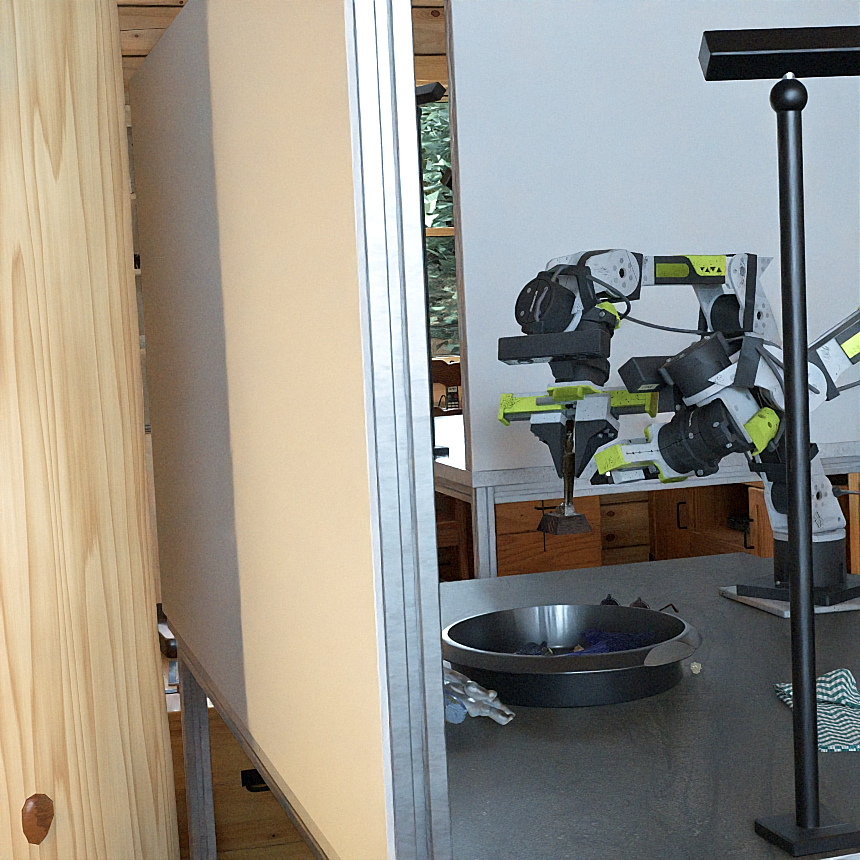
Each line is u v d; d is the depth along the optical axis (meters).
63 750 1.393
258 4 1.282
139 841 1.459
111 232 1.429
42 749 1.382
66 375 1.386
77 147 1.390
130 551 1.452
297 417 1.250
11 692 1.367
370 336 1.039
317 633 1.235
